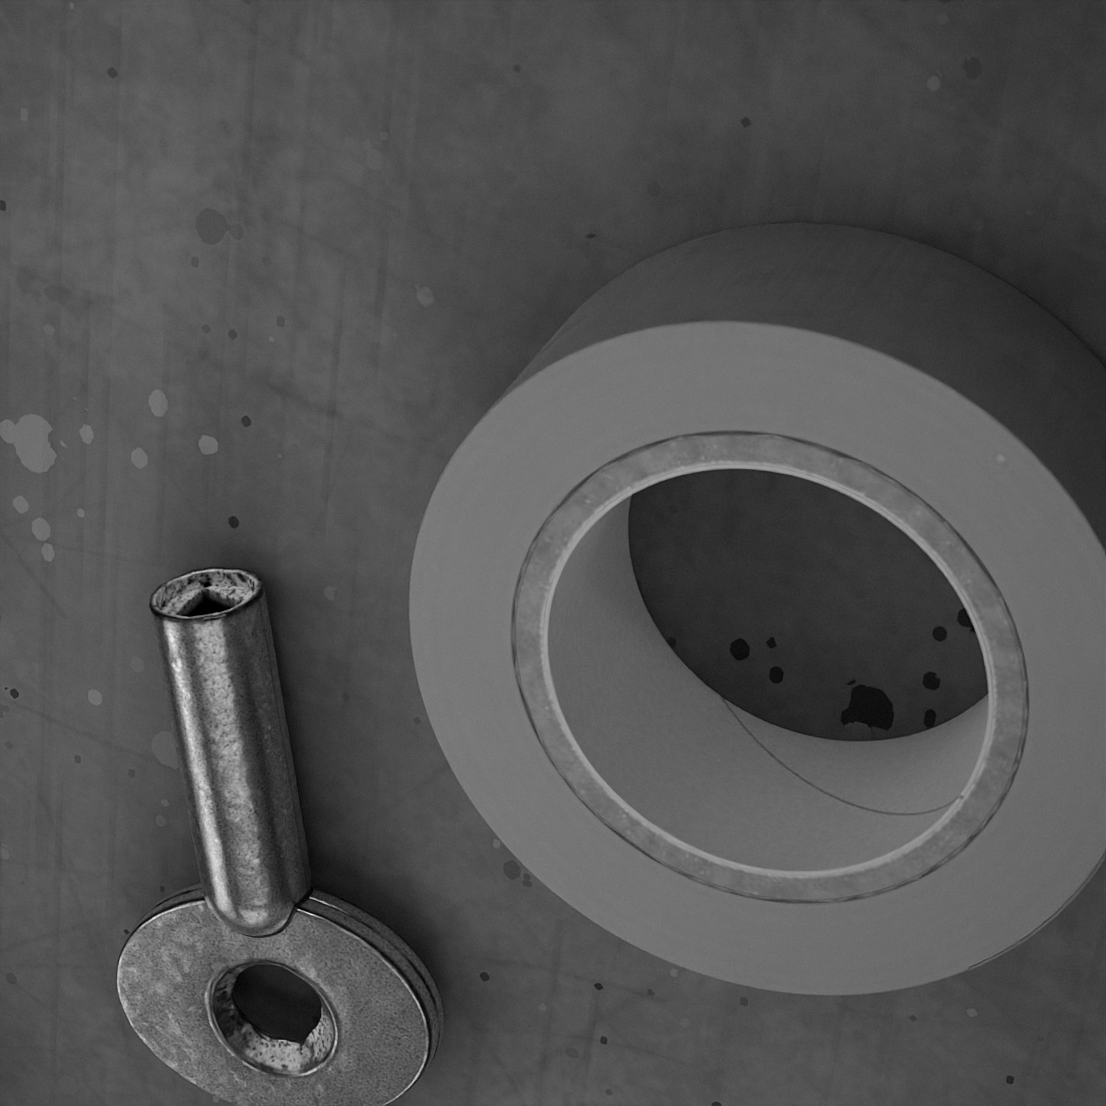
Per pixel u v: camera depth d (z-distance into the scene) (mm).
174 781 246
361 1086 246
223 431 228
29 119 220
